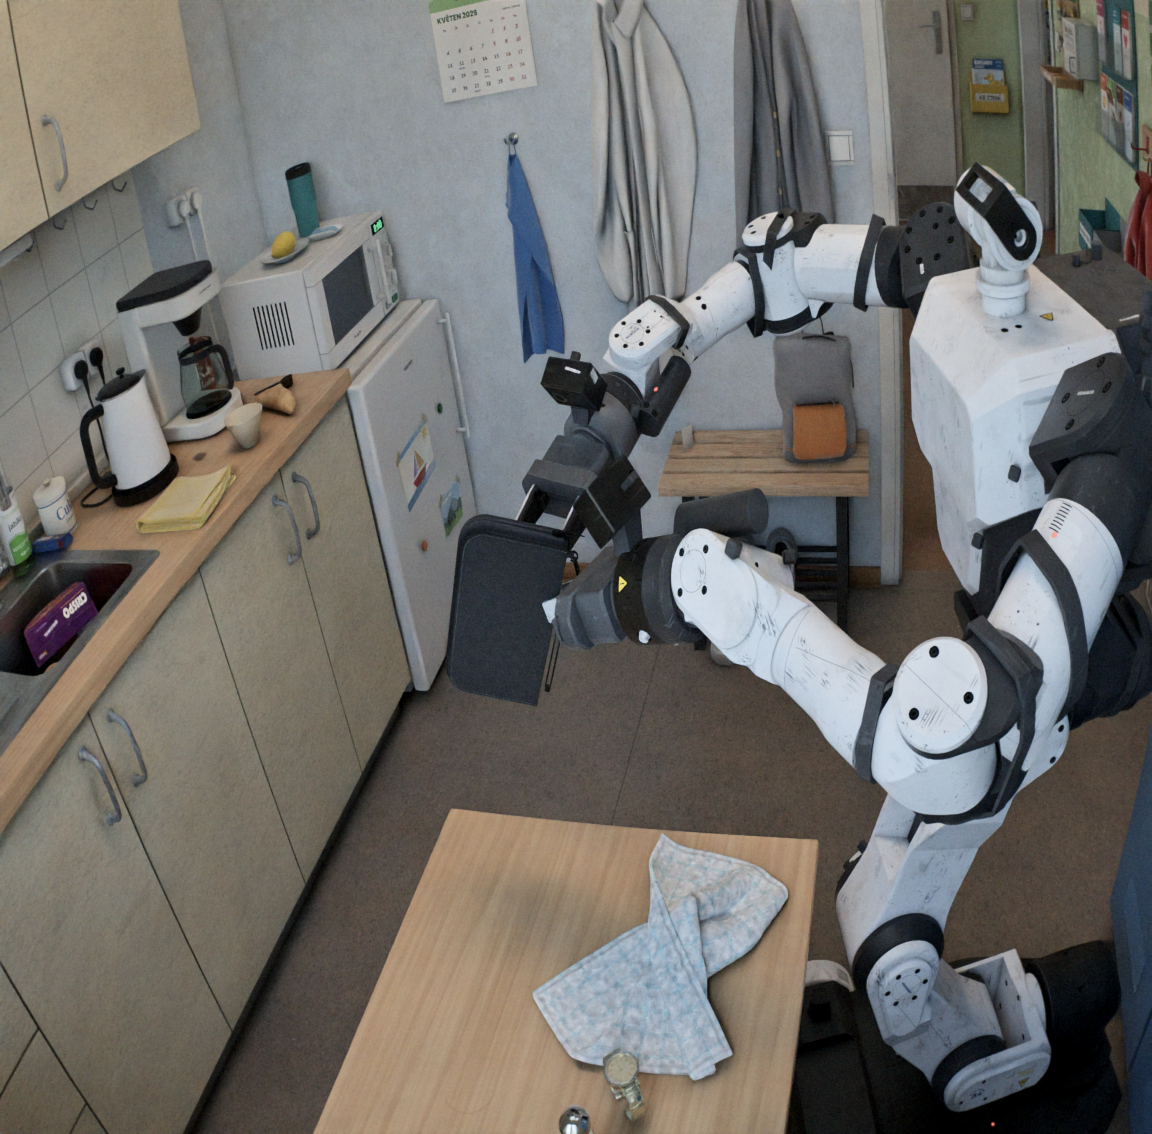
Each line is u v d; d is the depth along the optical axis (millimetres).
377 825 2541
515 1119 998
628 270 2612
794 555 907
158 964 1723
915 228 1097
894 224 2412
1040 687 661
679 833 1281
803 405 2492
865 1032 1615
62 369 2146
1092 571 672
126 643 1645
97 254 2253
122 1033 1601
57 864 1472
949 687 667
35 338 2057
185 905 1818
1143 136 2650
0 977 1313
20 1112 1314
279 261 2498
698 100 2442
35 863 1420
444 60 2583
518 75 2546
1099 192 3421
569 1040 1062
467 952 1193
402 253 2911
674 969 1082
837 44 2254
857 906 1262
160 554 1845
